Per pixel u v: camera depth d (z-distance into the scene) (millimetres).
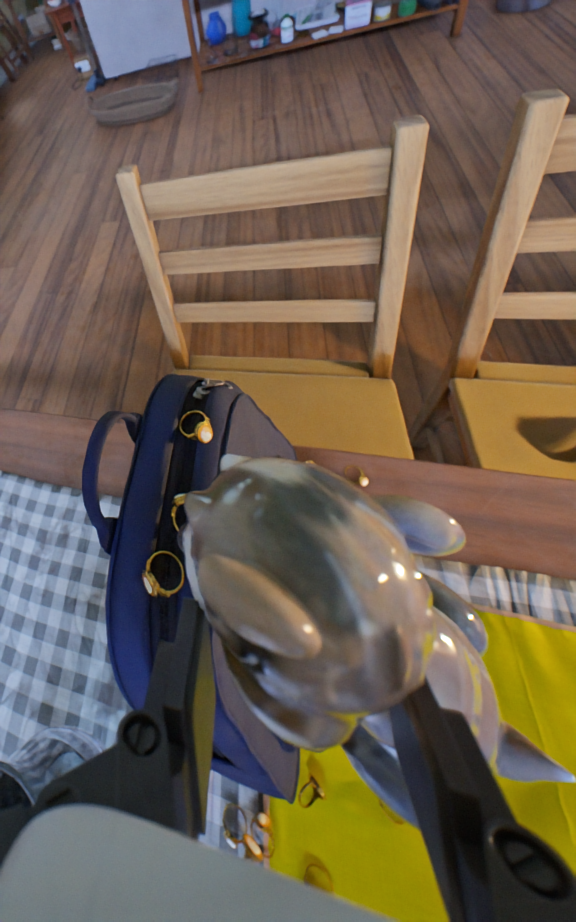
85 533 533
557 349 1119
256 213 1868
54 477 599
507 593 375
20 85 4378
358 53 2466
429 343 1243
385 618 89
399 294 687
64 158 2894
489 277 632
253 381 892
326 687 89
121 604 224
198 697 110
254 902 61
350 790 335
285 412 827
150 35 3131
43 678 451
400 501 115
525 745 134
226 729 227
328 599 90
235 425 279
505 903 69
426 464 459
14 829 89
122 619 222
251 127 2340
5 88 4494
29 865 68
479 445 686
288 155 2061
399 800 129
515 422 689
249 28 2786
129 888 64
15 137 3464
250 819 343
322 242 680
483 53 2060
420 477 454
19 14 5074
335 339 1352
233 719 221
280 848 328
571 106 1649
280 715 100
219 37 2821
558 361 1100
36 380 1671
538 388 709
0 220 2630
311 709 95
